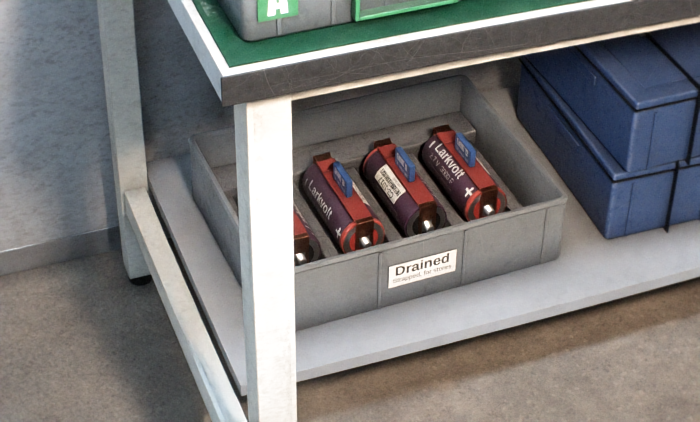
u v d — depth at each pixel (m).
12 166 2.097
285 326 1.426
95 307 2.154
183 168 2.084
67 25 1.995
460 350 2.092
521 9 1.260
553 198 1.906
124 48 1.937
